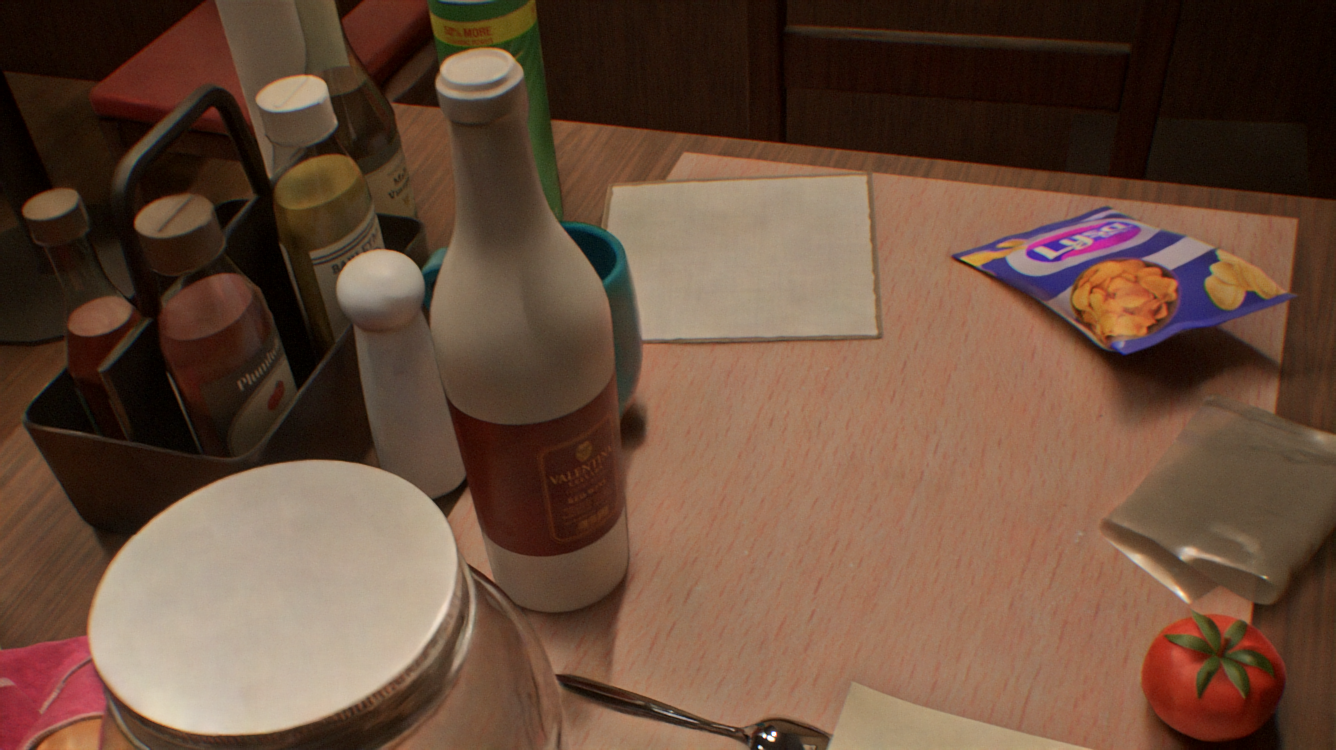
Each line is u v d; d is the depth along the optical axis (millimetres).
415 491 425
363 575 403
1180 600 675
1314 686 633
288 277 830
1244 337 804
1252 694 588
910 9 2156
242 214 777
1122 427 764
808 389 816
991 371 809
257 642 389
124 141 1862
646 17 2340
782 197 958
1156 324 754
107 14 2796
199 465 710
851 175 968
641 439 803
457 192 567
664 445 797
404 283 684
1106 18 2052
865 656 674
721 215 952
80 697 636
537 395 602
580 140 1048
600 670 687
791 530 738
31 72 2996
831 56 1375
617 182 1001
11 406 2174
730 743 647
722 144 1020
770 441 789
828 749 632
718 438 796
